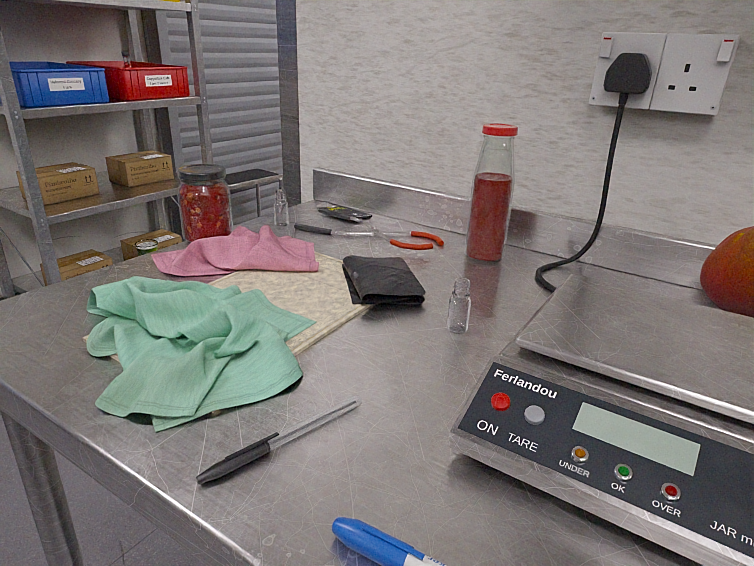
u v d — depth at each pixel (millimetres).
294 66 984
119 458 393
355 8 879
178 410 432
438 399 470
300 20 946
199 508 355
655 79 652
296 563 321
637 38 648
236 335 492
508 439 380
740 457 343
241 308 588
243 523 345
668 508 330
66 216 1988
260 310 595
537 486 365
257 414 443
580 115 743
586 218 784
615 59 651
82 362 503
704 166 682
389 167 943
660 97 655
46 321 569
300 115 1016
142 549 1341
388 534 324
